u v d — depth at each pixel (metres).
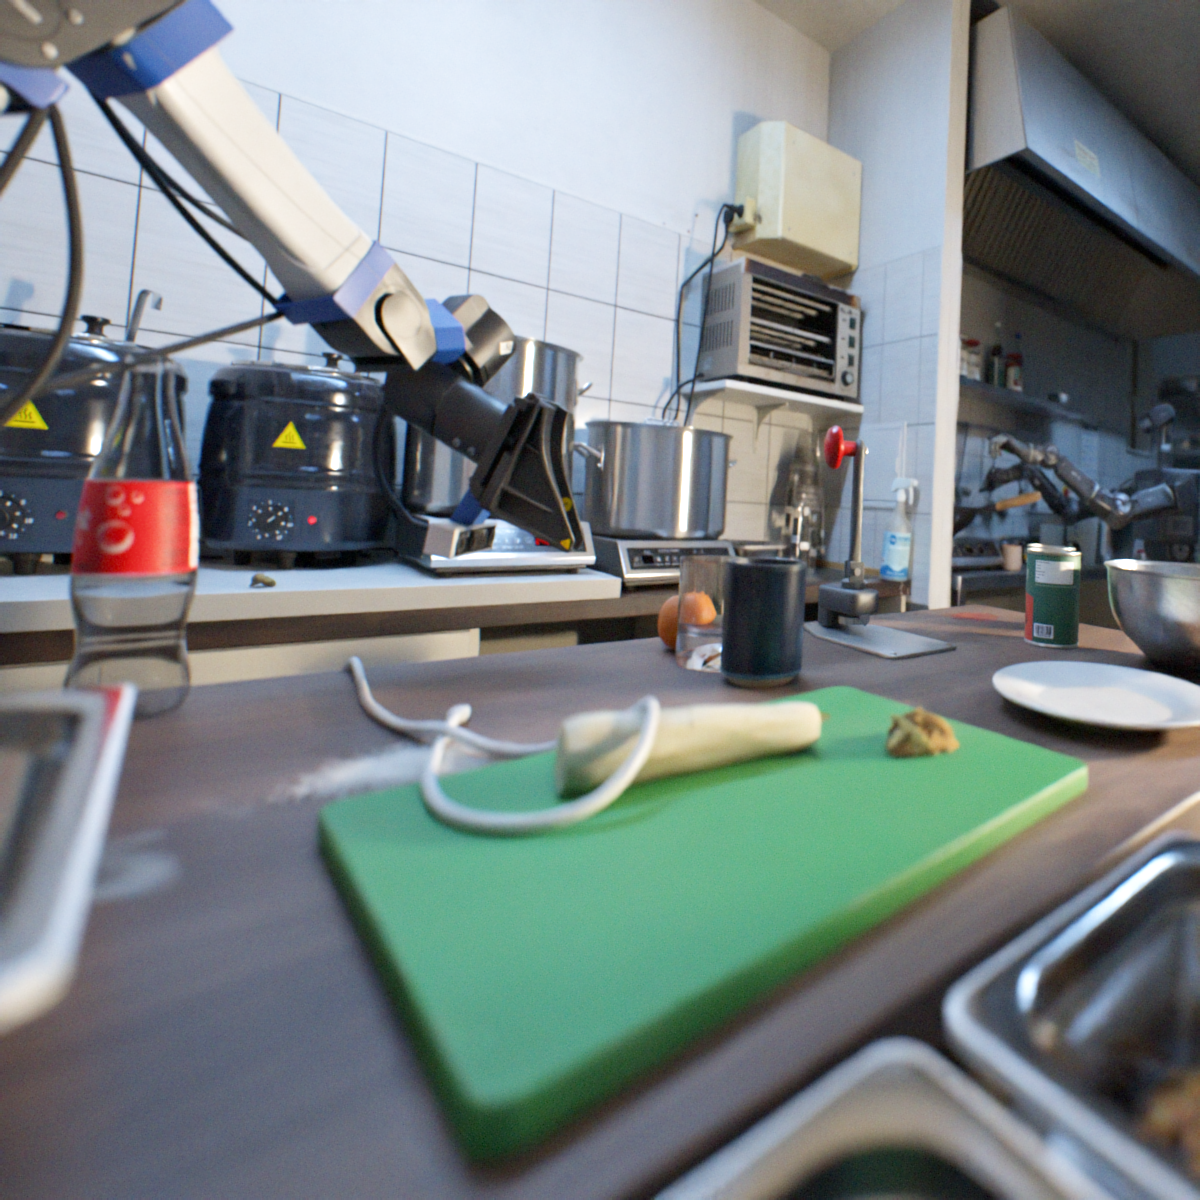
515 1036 0.200
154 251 1.447
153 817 0.342
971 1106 0.169
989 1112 0.168
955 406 2.316
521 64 1.963
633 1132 0.189
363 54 1.705
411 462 1.529
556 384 1.654
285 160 0.535
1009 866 0.342
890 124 2.507
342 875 0.285
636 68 2.208
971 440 3.449
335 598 1.203
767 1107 0.204
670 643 0.755
